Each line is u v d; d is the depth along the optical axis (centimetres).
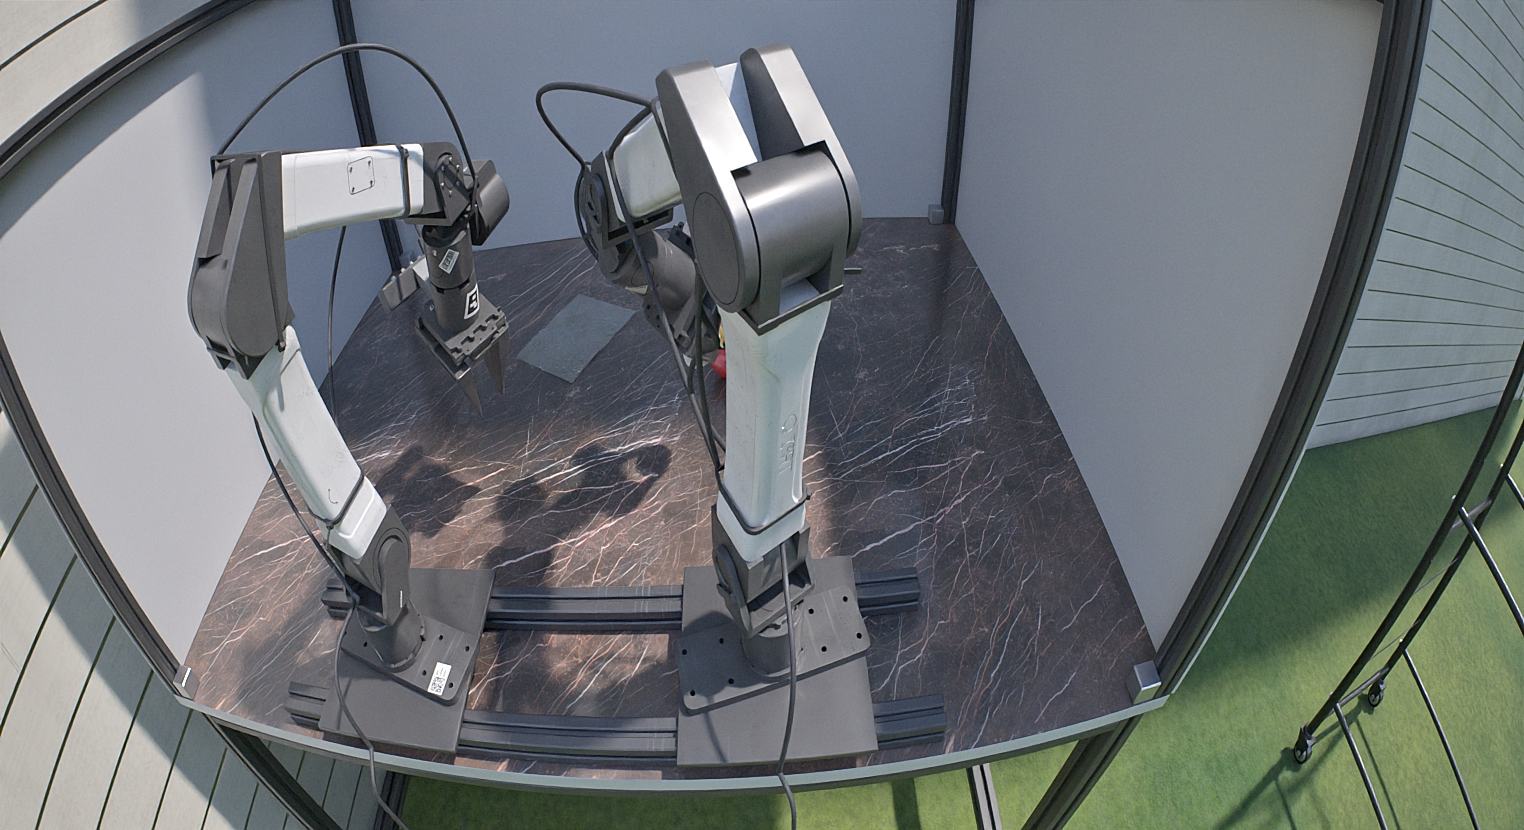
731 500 49.2
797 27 111.1
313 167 40.1
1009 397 91.3
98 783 43.5
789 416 42.6
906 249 122.7
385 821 102.1
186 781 63.5
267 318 36.1
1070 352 82.1
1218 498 49.8
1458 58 97.4
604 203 53.5
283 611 66.3
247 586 68.4
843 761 56.4
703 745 54.3
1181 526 56.2
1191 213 52.1
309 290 96.5
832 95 118.4
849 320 106.1
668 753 55.0
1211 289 49.9
